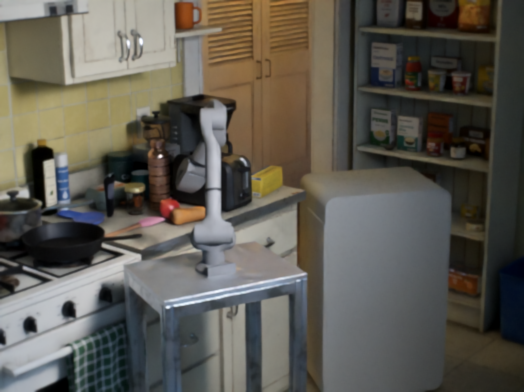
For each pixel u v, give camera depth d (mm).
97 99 3606
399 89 4694
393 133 4822
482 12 4366
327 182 3918
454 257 4963
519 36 4384
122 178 3601
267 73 6529
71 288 2822
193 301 2594
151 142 3390
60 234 3106
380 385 3978
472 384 4113
